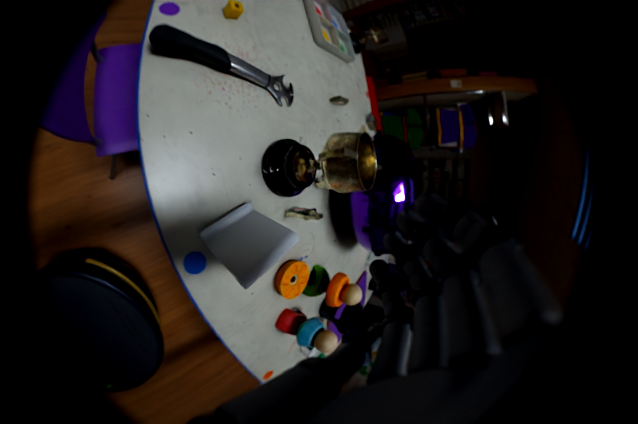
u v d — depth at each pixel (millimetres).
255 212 229
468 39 1639
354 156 159
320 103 352
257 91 224
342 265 494
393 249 95
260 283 258
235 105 201
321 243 392
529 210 1352
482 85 925
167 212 149
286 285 277
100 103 153
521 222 1578
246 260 160
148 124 120
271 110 251
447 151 3260
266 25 206
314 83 330
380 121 2165
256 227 203
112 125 192
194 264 174
